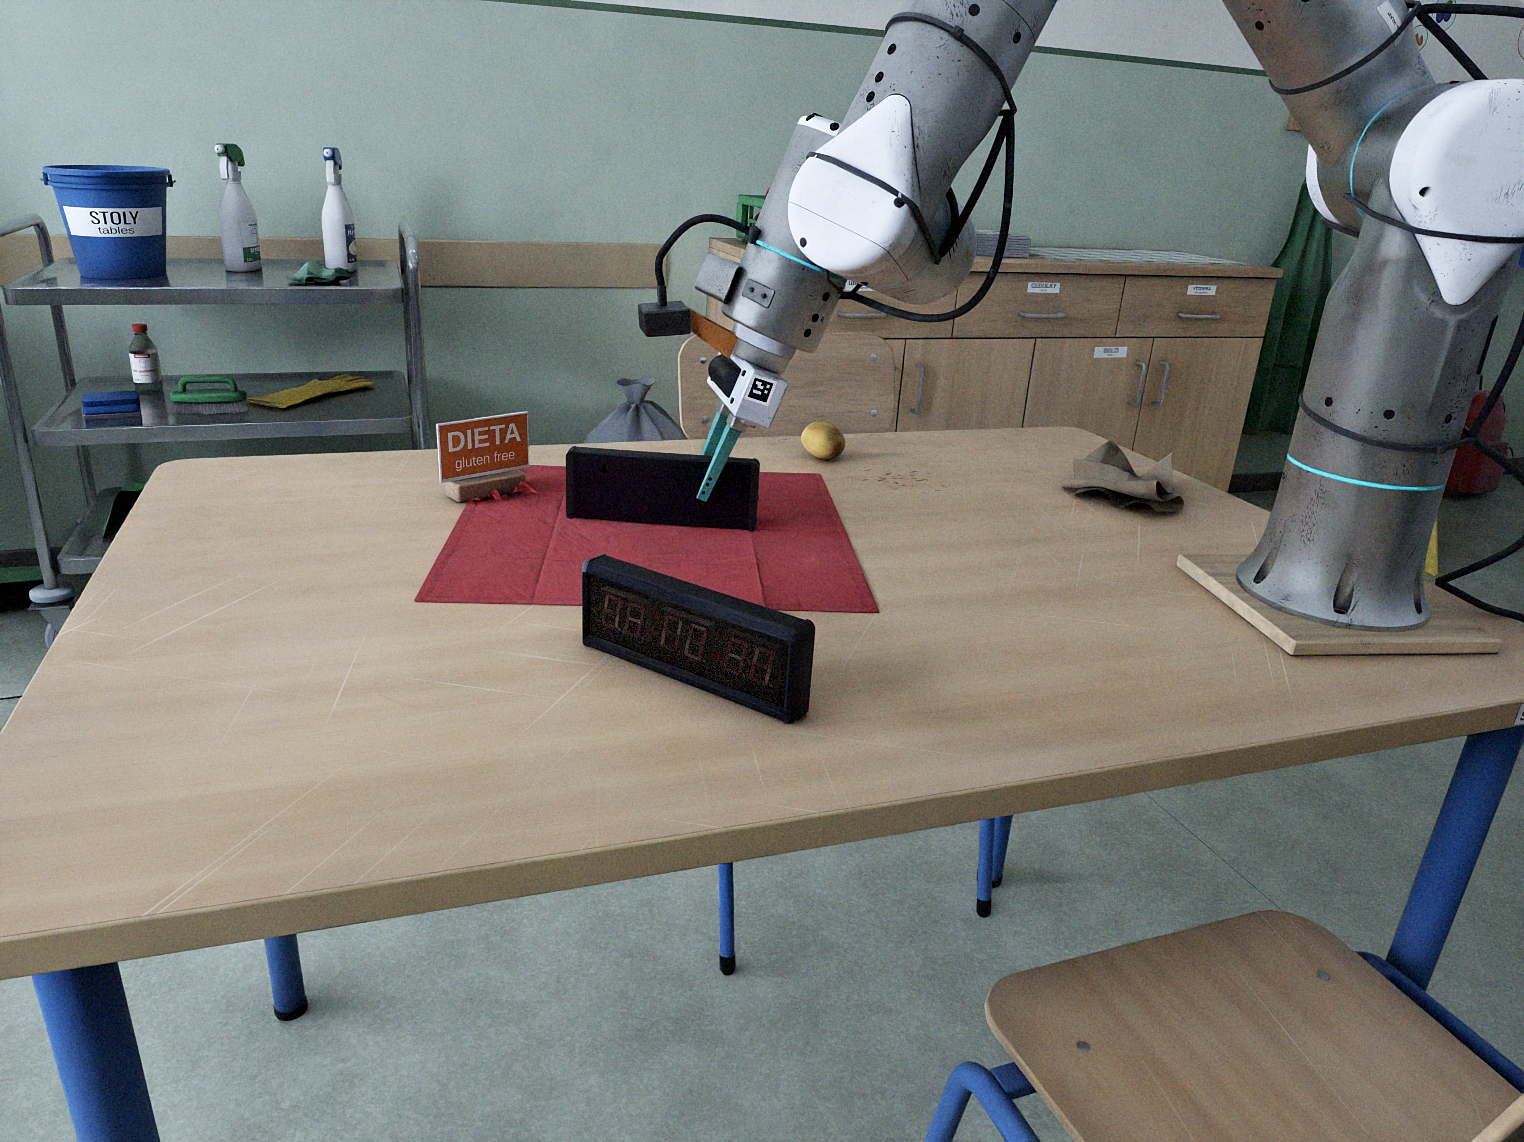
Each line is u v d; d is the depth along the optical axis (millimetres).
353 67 2494
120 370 2571
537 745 672
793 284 937
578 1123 1286
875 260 784
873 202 772
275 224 2564
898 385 2785
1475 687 819
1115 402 3037
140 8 2314
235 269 2330
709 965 1546
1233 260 3213
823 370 1694
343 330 2706
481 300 2791
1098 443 1455
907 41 762
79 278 2147
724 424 1041
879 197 769
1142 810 1972
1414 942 982
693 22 2704
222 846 562
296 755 646
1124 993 908
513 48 2591
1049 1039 856
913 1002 1499
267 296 2101
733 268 956
